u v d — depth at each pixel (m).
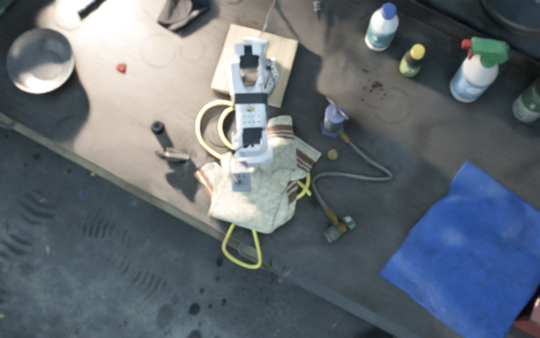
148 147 1.463
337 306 2.283
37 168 2.368
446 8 1.456
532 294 1.412
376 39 1.459
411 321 1.394
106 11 1.528
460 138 1.476
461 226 1.429
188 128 1.473
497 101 1.495
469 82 1.388
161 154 1.440
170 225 2.332
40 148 2.383
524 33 1.295
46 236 2.319
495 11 1.252
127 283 2.289
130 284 2.289
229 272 2.302
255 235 1.413
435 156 1.467
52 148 2.188
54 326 2.256
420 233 1.428
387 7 1.372
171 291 2.286
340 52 1.514
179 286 2.290
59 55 1.501
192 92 1.490
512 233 1.432
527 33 1.252
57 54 1.502
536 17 1.320
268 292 2.289
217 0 1.536
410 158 1.465
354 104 1.489
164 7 1.518
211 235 2.138
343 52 1.514
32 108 1.478
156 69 1.500
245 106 1.214
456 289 1.407
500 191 1.445
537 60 1.462
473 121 1.485
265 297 2.286
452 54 1.517
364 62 1.510
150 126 1.473
